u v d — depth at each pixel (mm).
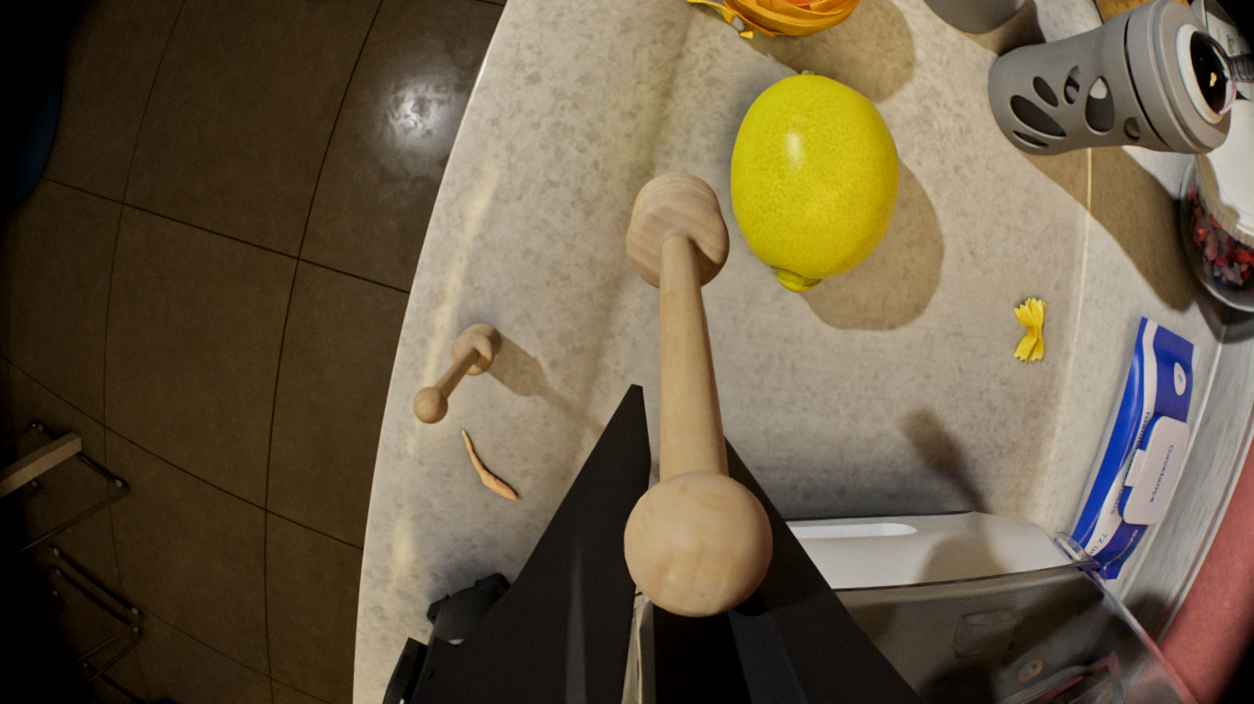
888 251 305
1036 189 306
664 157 287
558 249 291
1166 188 315
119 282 1055
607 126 281
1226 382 332
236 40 987
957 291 313
